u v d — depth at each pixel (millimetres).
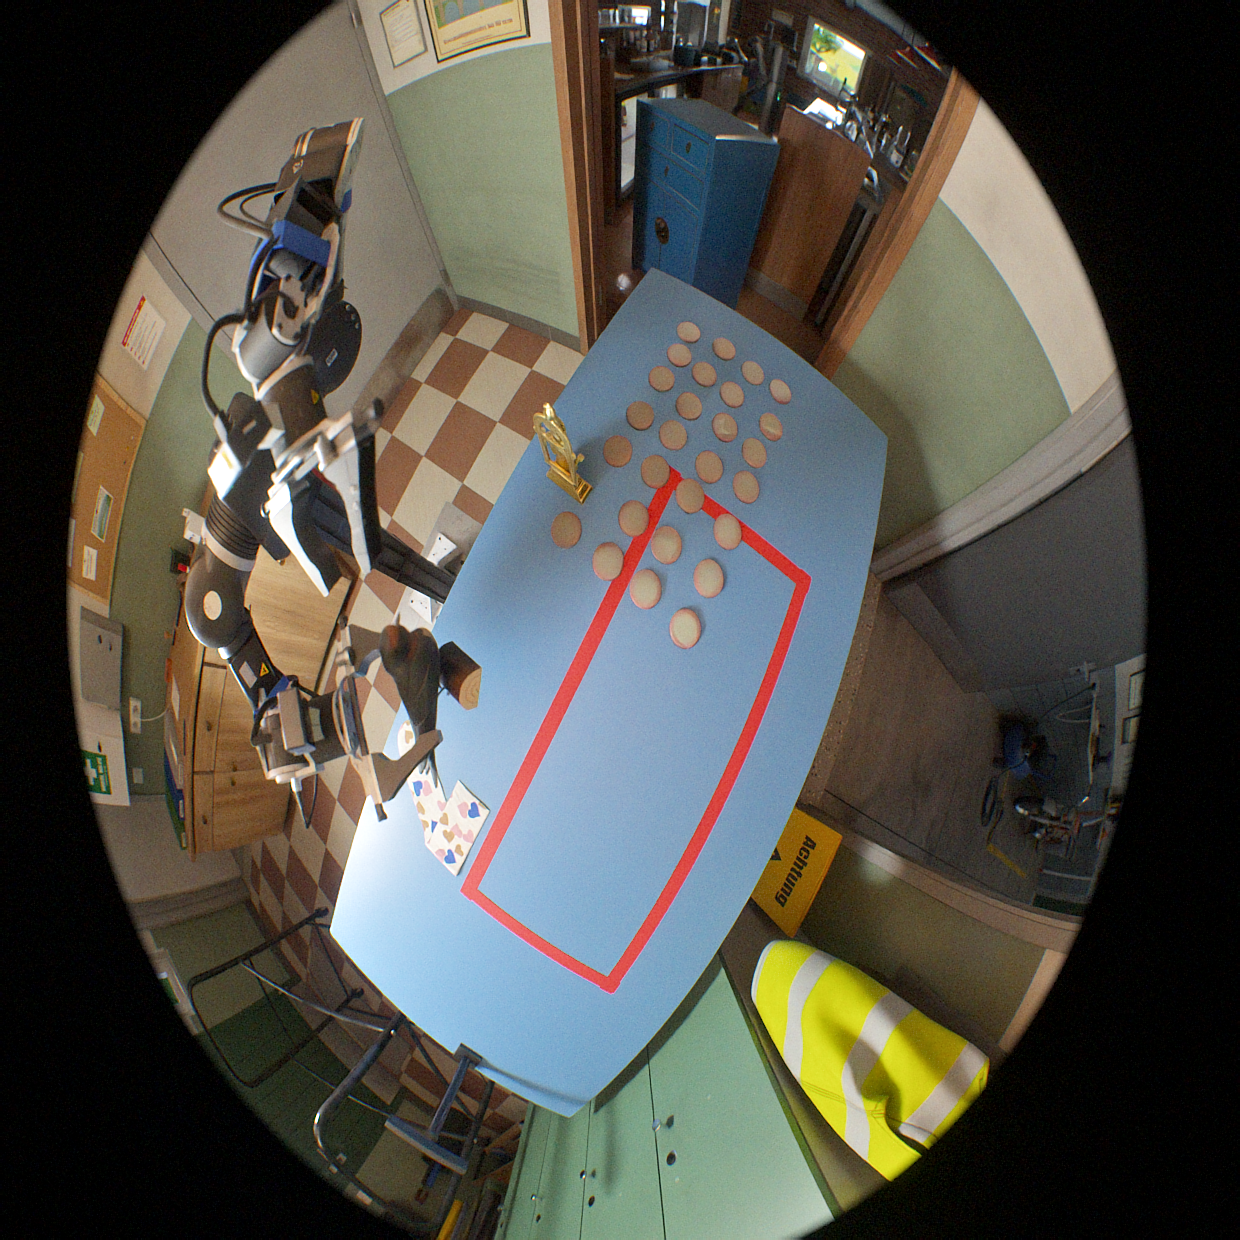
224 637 238
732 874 521
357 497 206
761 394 673
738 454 648
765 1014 341
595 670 587
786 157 908
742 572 609
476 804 549
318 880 1187
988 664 974
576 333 1514
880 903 575
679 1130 245
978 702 1263
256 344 125
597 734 570
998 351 350
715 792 548
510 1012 470
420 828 541
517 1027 462
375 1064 888
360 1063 280
